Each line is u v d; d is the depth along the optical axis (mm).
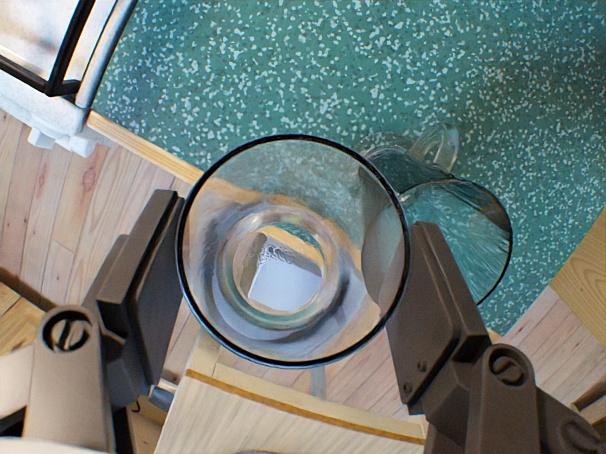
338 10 252
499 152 291
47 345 52
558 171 296
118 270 64
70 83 261
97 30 265
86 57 273
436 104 278
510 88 270
